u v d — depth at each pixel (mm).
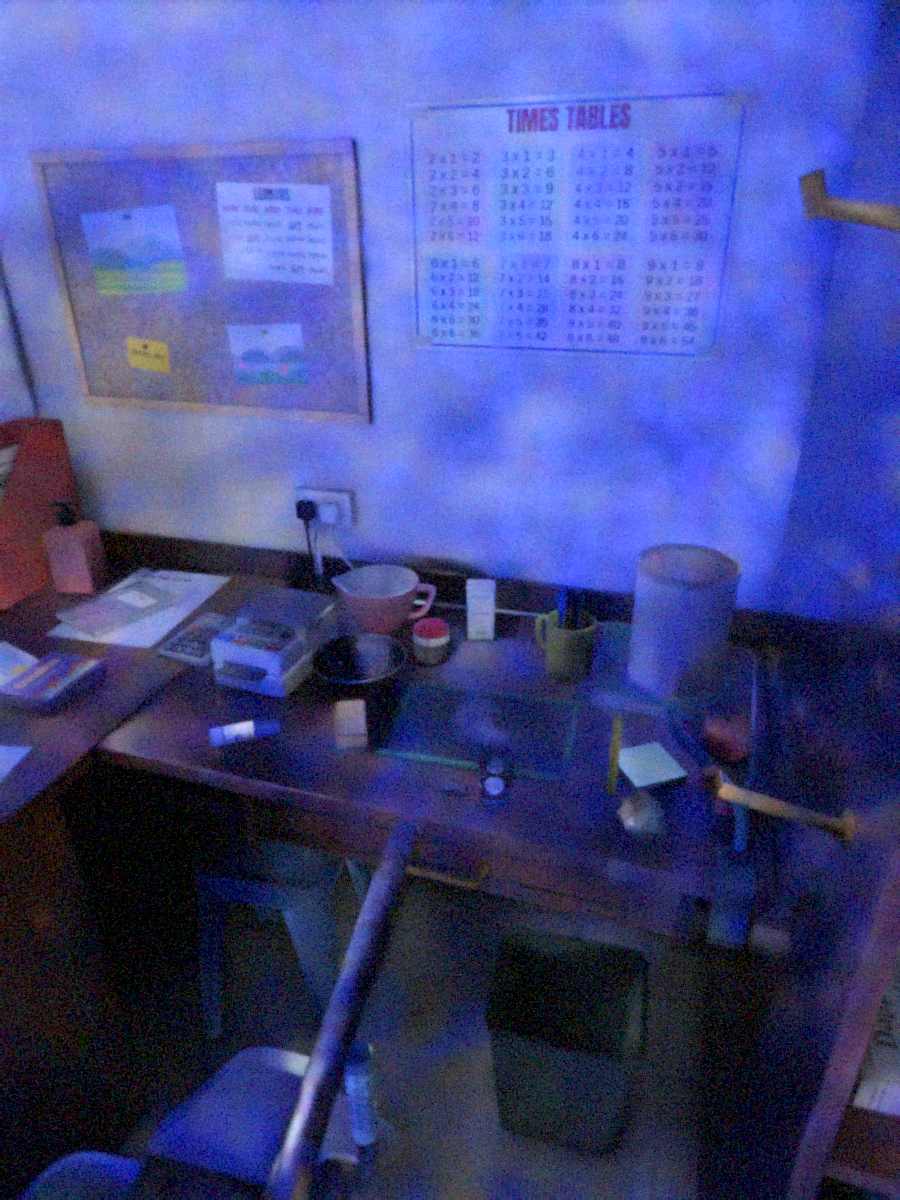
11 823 1008
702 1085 1424
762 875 901
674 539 1358
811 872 703
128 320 1495
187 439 1582
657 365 1246
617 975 1380
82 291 1499
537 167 1177
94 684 1273
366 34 1175
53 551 1546
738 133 1083
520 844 961
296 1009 1582
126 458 1649
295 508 1507
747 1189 812
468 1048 1505
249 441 1539
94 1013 1241
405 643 1390
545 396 1322
